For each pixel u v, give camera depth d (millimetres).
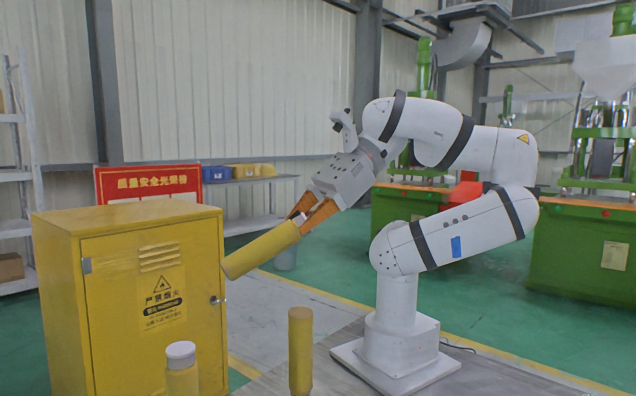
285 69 5800
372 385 728
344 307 2989
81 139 3880
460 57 7563
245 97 5330
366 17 6732
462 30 7474
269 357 2296
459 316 2856
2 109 2949
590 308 3015
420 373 753
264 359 2275
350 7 6523
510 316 2864
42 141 3636
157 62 4341
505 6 7289
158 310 1542
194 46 4669
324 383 739
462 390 722
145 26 4209
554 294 3284
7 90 3219
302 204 714
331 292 3280
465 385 737
